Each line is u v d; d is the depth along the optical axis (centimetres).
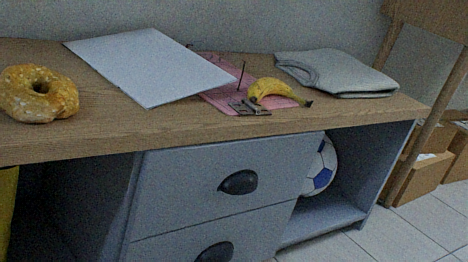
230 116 81.1
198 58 91.9
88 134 61.9
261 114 85.0
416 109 119.2
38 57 80.3
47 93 61.6
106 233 79.4
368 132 136.2
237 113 82.5
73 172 88.7
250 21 120.6
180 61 89.6
